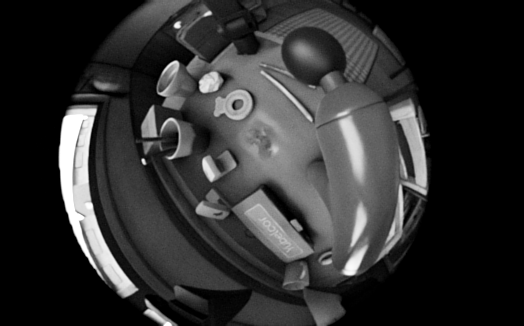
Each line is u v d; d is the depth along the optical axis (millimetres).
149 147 215
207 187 289
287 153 216
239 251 285
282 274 245
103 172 126
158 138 187
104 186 114
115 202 131
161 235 189
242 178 253
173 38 593
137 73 584
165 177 315
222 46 221
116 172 175
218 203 251
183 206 296
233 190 263
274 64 199
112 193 134
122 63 330
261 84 216
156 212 225
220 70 244
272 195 225
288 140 213
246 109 224
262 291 194
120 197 153
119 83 233
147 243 142
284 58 54
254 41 171
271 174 231
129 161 238
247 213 220
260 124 228
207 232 286
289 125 209
